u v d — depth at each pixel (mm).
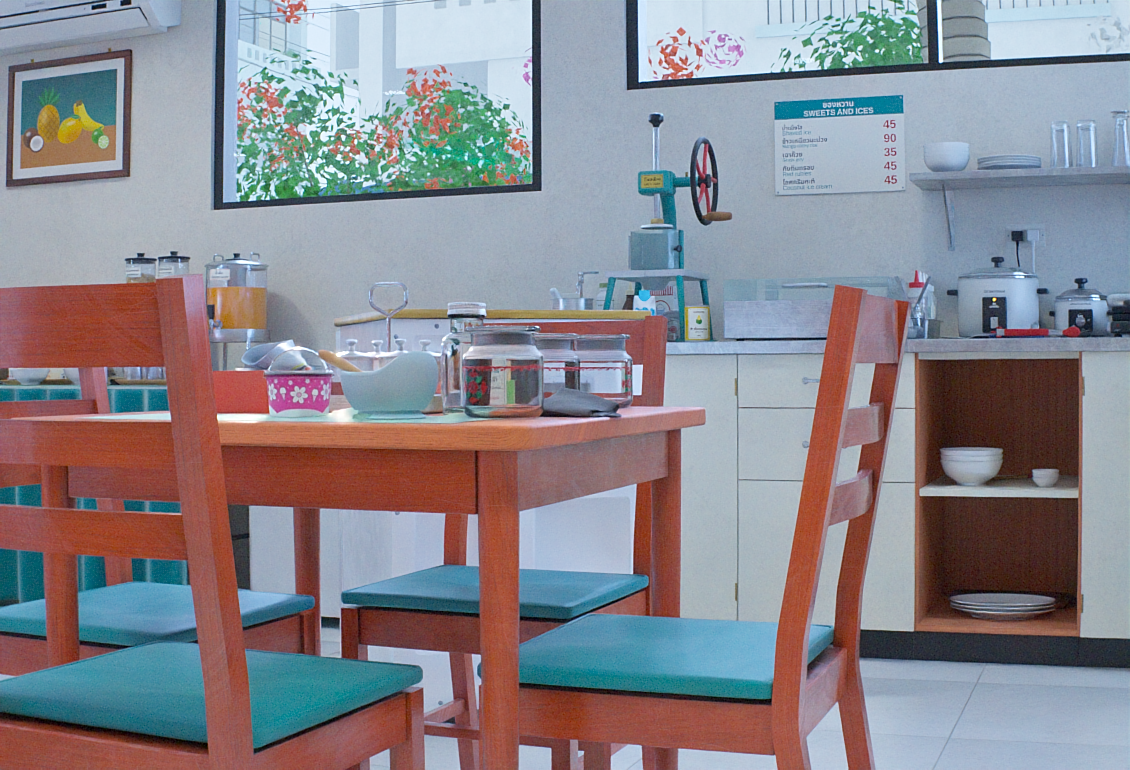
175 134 5602
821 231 4703
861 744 2026
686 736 1736
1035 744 3104
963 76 4537
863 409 1792
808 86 4717
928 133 4578
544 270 5046
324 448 1767
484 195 5128
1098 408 3828
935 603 4366
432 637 2362
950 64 4572
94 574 4792
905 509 4015
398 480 1732
